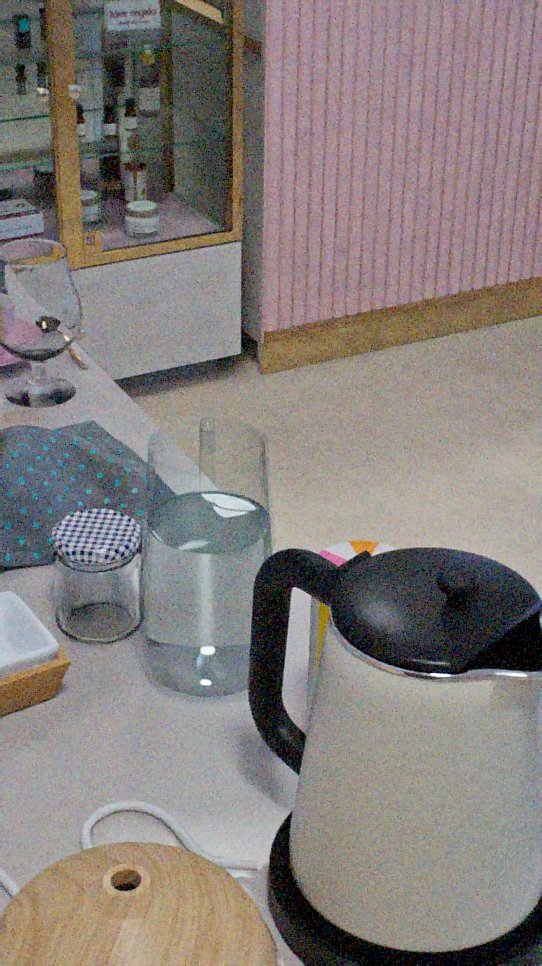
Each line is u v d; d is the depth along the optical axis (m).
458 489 3.169
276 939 0.929
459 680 0.809
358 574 0.873
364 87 3.387
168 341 3.459
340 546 1.031
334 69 3.332
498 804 0.849
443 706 0.815
